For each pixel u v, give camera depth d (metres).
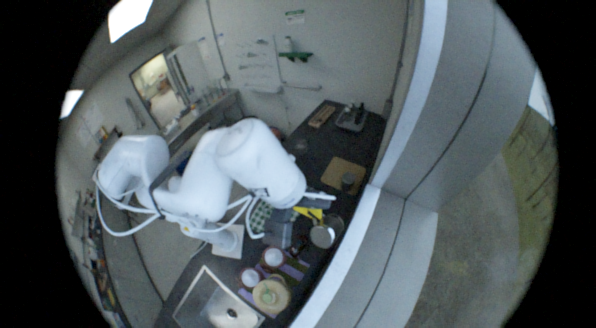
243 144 0.143
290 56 1.099
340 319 0.212
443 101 0.160
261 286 0.393
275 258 0.549
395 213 0.348
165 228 1.542
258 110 2.066
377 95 1.110
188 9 0.903
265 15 0.912
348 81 1.152
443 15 0.066
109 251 0.511
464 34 0.065
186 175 0.155
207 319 0.521
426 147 0.235
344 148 0.994
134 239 1.325
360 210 0.364
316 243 0.362
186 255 1.344
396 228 0.324
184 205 0.139
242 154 0.142
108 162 0.113
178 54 1.305
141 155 0.147
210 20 1.040
